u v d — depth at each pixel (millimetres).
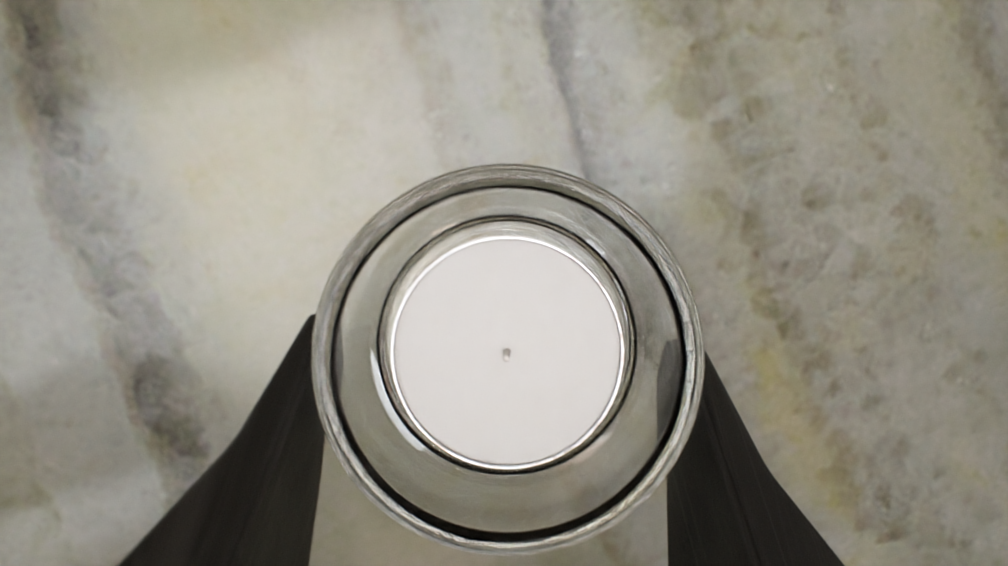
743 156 272
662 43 267
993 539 292
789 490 282
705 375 122
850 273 279
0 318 249
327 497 263
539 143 264
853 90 275
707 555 113
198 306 255
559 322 129
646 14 265
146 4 248
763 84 271
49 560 255
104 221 250
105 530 256
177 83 250
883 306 281
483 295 129
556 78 263
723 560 107
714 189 272
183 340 255
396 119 258
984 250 284
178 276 254
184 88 250
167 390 256
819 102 274
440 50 259
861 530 286
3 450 251
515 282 129
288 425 109
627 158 268
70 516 255
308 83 255
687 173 270
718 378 122
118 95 248
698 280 273
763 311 276
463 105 260
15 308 249
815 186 276
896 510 287
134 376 254
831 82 274
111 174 250
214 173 253
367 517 265
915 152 279
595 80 265
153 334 254
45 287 249
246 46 252
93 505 255
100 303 252
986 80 280
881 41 275
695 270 273
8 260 248
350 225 259
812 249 277
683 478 125
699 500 117
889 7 275
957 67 279
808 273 277
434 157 260
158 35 249
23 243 248
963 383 287
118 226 251
